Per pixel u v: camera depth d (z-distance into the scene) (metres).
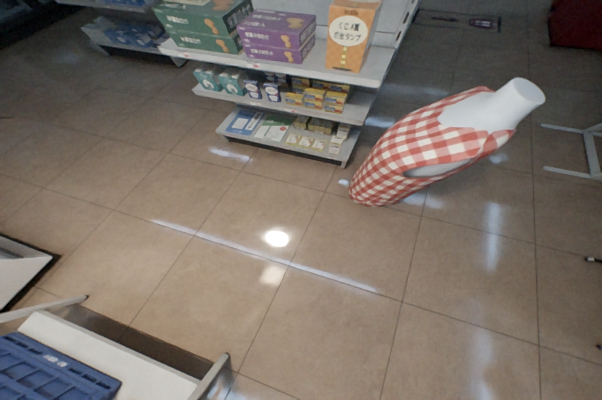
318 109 0.774
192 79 1.557
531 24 1.758
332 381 0.719
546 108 1.294
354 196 0.976
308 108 0.784
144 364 0.623
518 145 1.168
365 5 0.422
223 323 0.812
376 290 0.848
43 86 1.579
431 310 0.809
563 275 0.851
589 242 0.908
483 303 0.814
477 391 0.695
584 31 1.458
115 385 0.586
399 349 0.755
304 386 0.716
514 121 0.419
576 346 0.742
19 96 1.531
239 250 0.943
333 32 0.480
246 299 0.848
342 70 0.575
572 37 1.507
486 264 0.880
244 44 0.578
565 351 0.736
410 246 0.926
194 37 0.608
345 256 0.915
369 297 0.837
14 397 0.486
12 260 0.784
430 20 1.846
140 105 1.438
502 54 1.573
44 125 1.375
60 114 1.422
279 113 1.143
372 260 0.903
